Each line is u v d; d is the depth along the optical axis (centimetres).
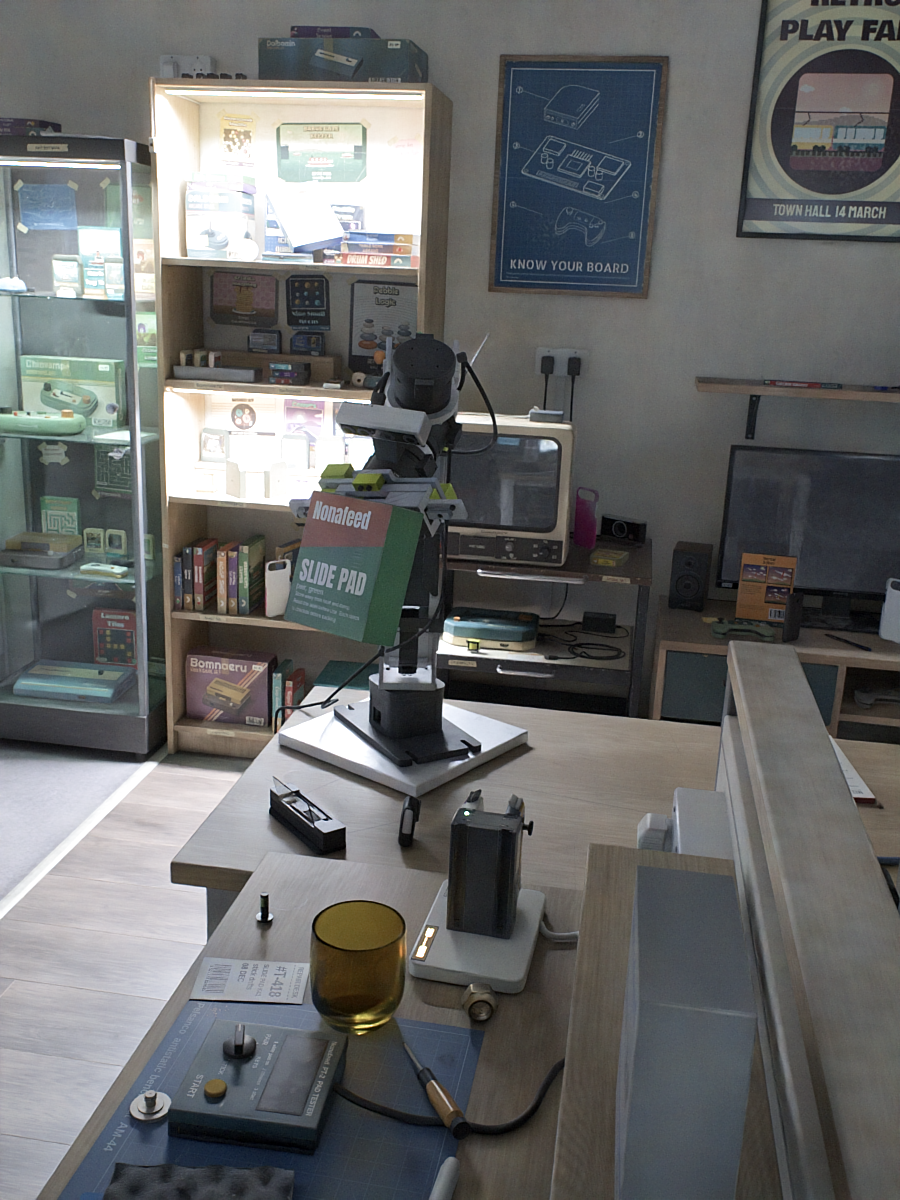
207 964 101.8
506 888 103.7
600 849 80.7
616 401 316.3
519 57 296.0
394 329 318.1
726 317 305.7
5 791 306.1
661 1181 45.3
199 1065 85.9
